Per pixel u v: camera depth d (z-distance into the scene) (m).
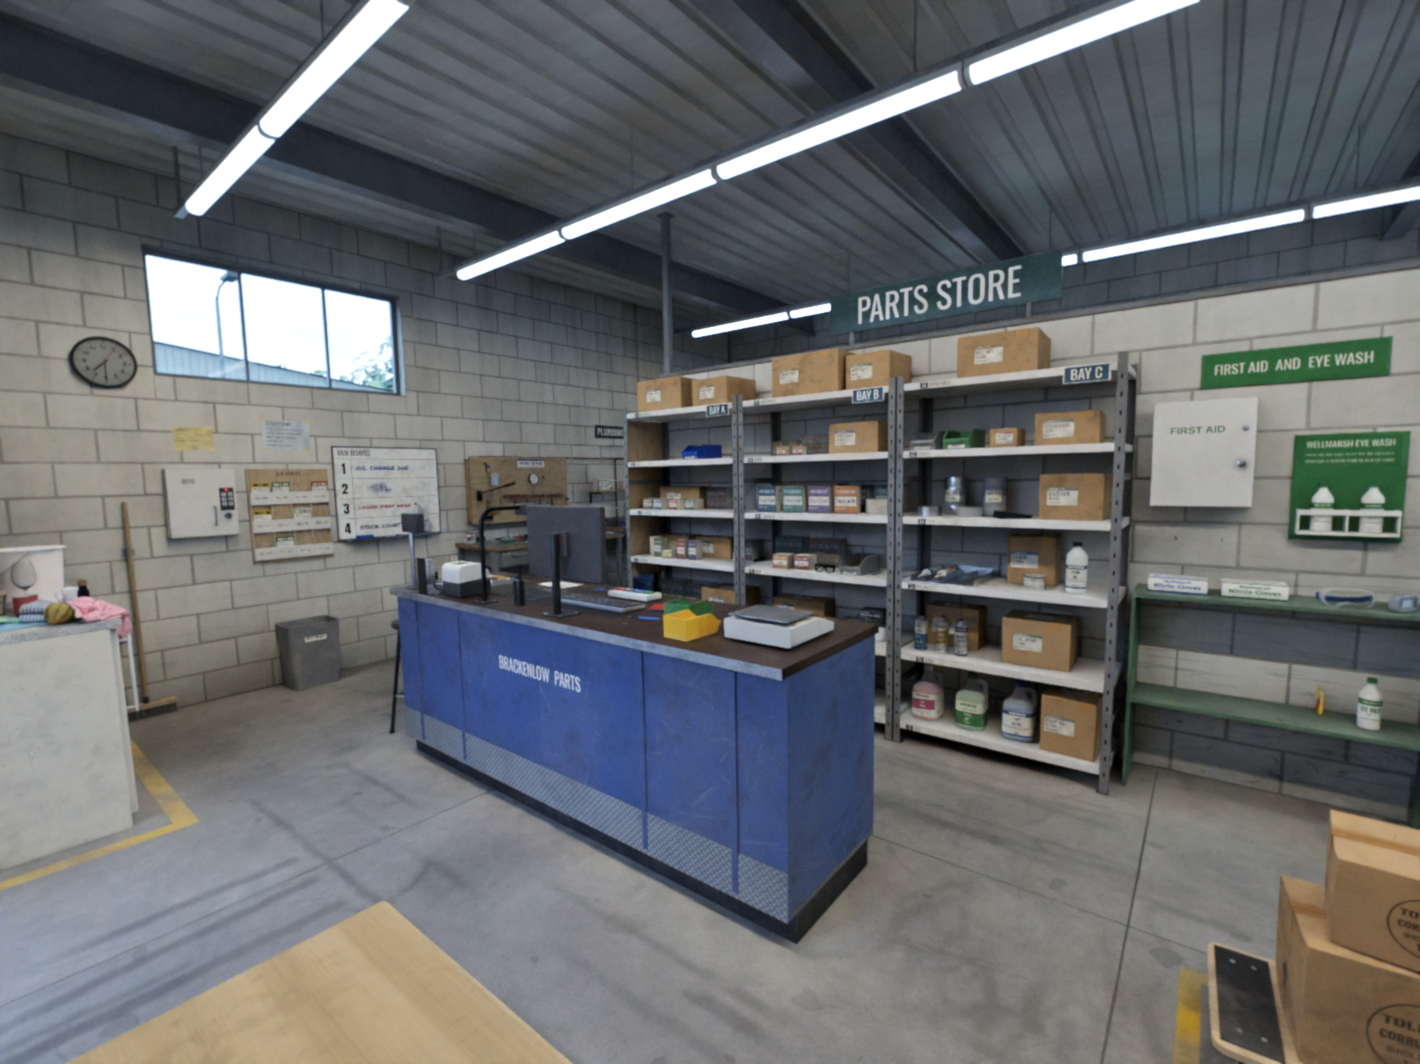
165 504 3.993
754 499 4.381
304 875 2.329
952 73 2.428
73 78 2.722
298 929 2.044
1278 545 2.697
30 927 2.059
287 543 4.526
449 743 3.093
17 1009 1.730
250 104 3.191
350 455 4.854
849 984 1.789
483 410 5.737
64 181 3.577
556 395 6.362
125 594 3.877
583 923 2.058
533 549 2.678
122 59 2.819
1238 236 5.249
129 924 2.072
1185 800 2.740
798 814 1.916
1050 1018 1.660
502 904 2.156
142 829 2.652
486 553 5.377
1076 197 4.507
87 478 3.719
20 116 3.239
